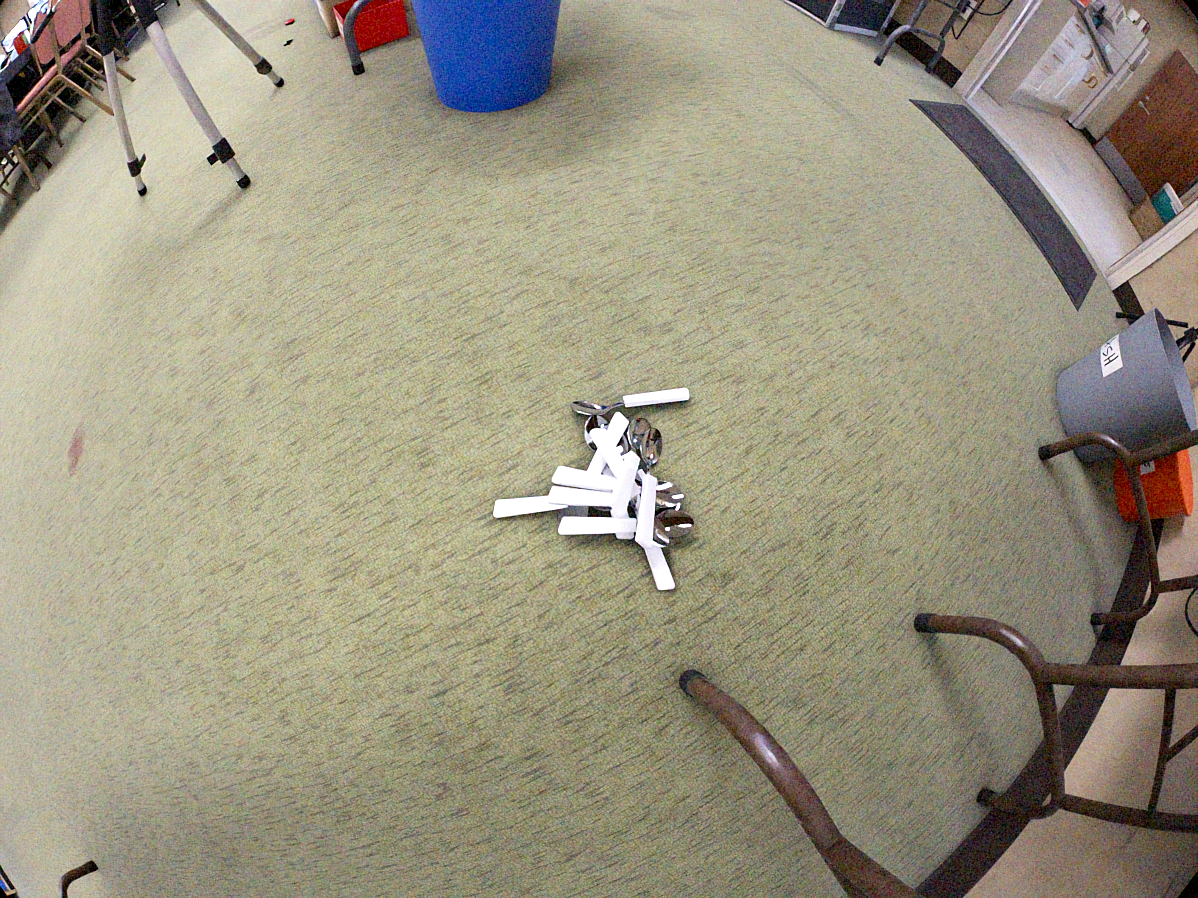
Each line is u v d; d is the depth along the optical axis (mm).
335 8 678
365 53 751
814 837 249
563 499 477
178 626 418
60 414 460
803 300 622
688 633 487
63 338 497
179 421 492
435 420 527
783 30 944
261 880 318
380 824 387
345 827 378
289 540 472
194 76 762
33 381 463
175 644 410
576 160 660
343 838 372
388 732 425
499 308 573
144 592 420
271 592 452
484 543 496
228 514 469
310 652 440
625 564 503
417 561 483
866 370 601
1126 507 578
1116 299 867
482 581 484
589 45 786
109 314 522
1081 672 237
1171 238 481
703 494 531
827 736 460
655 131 699
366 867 362
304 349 537
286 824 363
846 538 531
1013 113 1204
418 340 552
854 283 645
